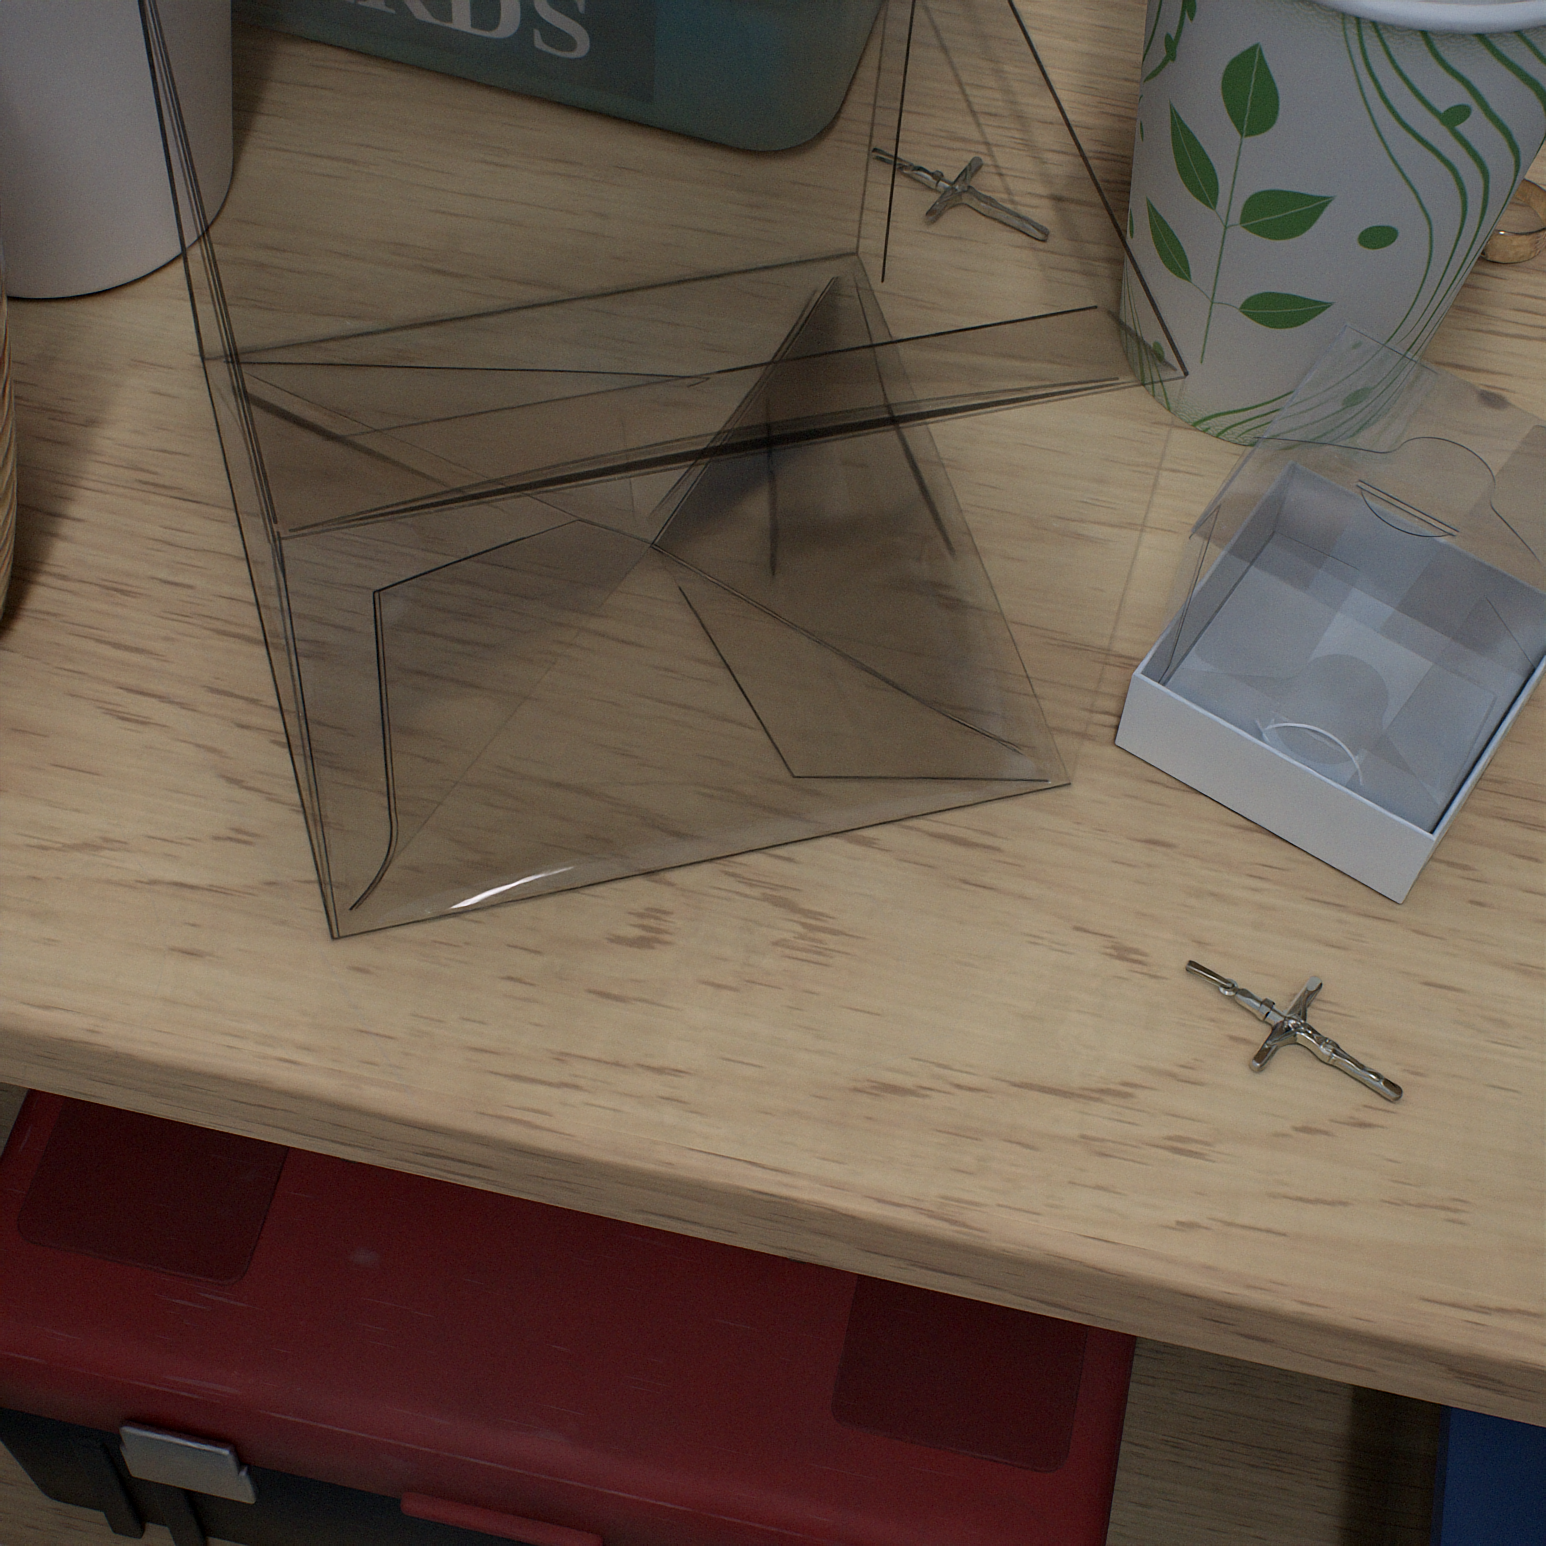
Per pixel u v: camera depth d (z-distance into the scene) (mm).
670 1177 395
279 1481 938
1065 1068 406
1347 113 398
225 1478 927
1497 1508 831
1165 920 421
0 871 411
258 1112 406
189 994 402
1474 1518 827
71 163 444
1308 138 405
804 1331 908
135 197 459
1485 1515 829
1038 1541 875
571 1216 925
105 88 433
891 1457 887
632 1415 889
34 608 438
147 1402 899
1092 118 517
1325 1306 389
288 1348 893
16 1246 905
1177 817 432
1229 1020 412
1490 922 425
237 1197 918
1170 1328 402
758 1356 903
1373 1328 389
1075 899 422
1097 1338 914
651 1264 918
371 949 409
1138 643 450
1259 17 392
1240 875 427
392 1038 401
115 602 440
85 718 428
